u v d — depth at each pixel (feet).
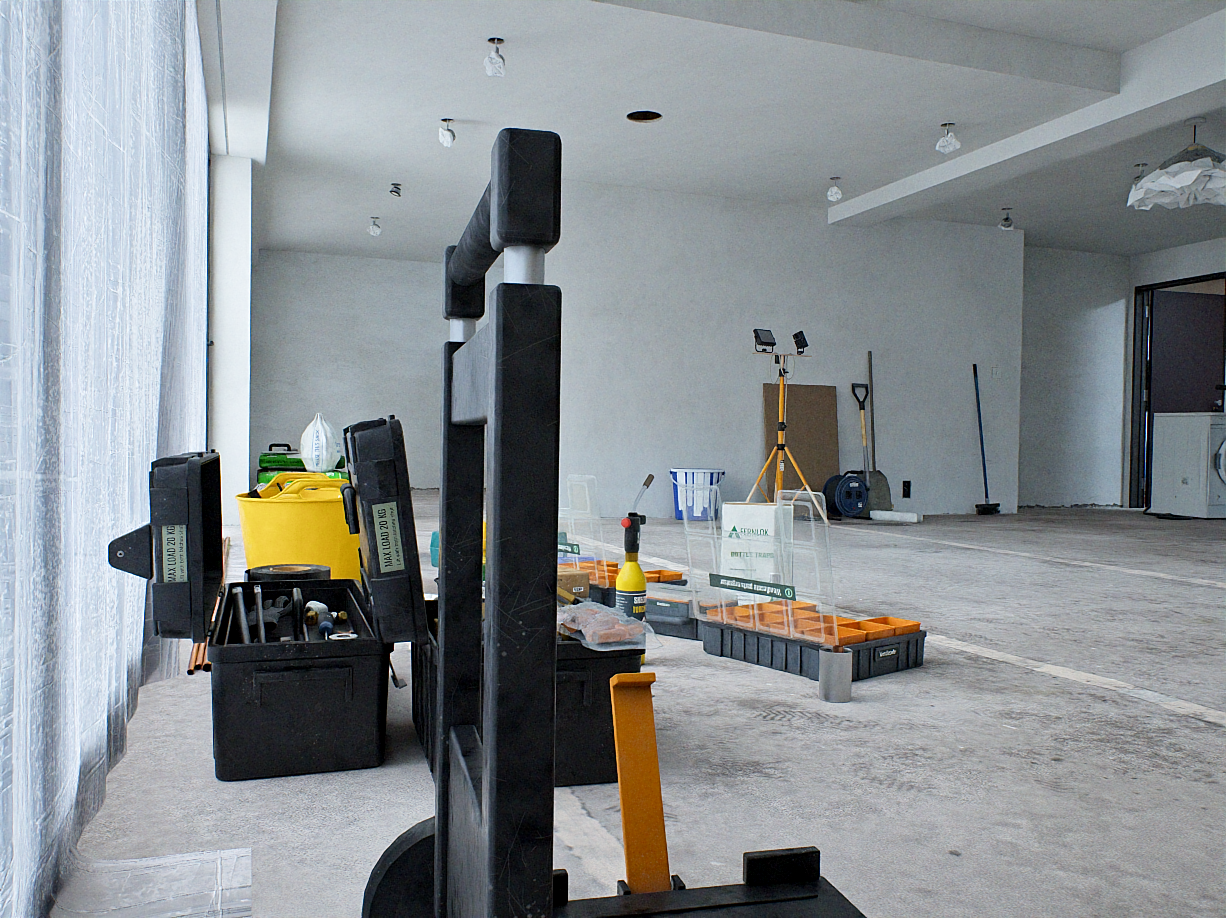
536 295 1.674
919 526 21.827
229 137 17.997
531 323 1.672
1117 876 4.092
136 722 6.046
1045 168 20.817
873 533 19.892
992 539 19.015
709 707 6.587
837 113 17.559
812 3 14.389
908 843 4.390
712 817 4.654
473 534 2.706
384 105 17.520
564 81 16.206
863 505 23.400
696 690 7.034
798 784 5.125
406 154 20.513
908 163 20.591
